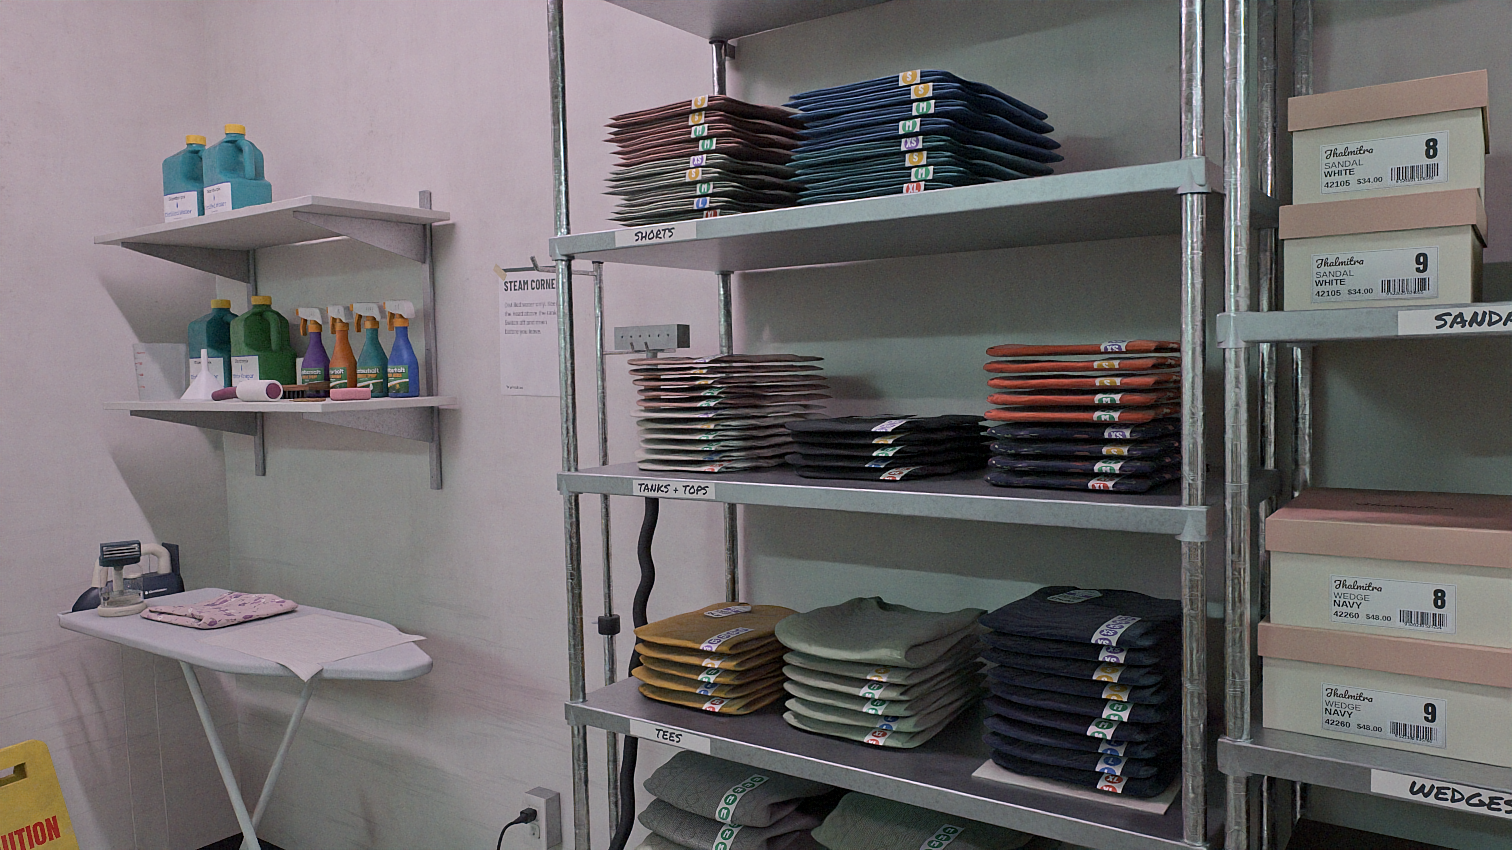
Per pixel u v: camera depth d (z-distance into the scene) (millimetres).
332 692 2849
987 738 1358
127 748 2708
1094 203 1199
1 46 2633
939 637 1492
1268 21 1419
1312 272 1092
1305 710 1119
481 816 2522
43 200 2711
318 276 2781
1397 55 1381
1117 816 1211
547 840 2332
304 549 2888
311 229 2540
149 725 2934
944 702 1503
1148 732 1264
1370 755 1058
